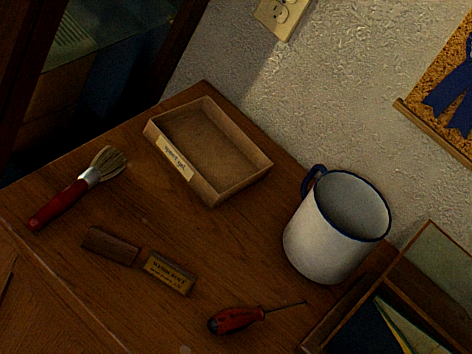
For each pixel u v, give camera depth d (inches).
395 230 46.12
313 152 47.57
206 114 46.70
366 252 39.82
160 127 43.93
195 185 41.38
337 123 46.21
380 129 44.91
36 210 35.67
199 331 34.90
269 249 40.89
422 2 41.75
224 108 48.10
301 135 47.68
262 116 48.76
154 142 42.56
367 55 44.13
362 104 45.07
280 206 43.81
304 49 46.05
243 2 47.32
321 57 45.62
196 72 50.45
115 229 37.08
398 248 46.33
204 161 43.54
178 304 35.50
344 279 41.18
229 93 49.57
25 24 32.81
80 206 37.11
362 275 41.55
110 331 32.74
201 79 50.40
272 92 47.93
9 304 37.32
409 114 43.04
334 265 39.72
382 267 43.88
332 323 37.87
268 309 37.77
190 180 41.52
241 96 49.16
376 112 44.76
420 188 44.60
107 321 33.03
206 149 44.36
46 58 36.05
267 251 40.72
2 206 34.90
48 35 34.82
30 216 35.25
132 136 42.45
